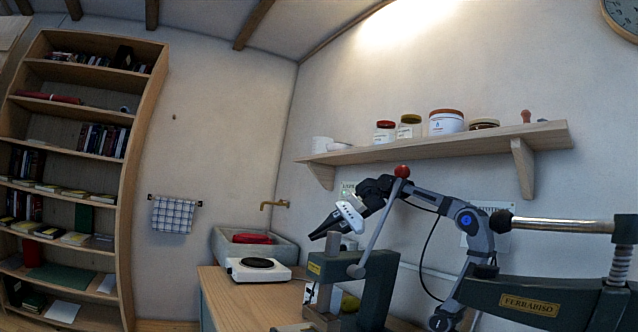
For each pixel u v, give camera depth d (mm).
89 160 1129
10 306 418
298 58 1888
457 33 721
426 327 618
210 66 1573
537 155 482
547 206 440
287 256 1293
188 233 1399
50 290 833
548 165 454
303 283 1012
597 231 184
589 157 362
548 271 393
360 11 1229
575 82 388
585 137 373
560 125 323
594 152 351
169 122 1433
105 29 1109
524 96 520
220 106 1619
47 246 895
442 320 449
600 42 299
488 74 620
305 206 1394
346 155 895
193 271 1462
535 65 486
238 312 644
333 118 1326
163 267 1356
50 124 953
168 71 1413
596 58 322
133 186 1252
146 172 1349
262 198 1764
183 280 1416
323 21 1369
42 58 698
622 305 101
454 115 594
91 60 1014
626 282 129
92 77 971
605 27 269
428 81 823
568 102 411
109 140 1115
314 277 500
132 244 1262
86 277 943
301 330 532
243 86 1708
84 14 973
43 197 919
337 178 1190
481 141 498
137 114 1022
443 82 766
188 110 1501
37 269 712
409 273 740
